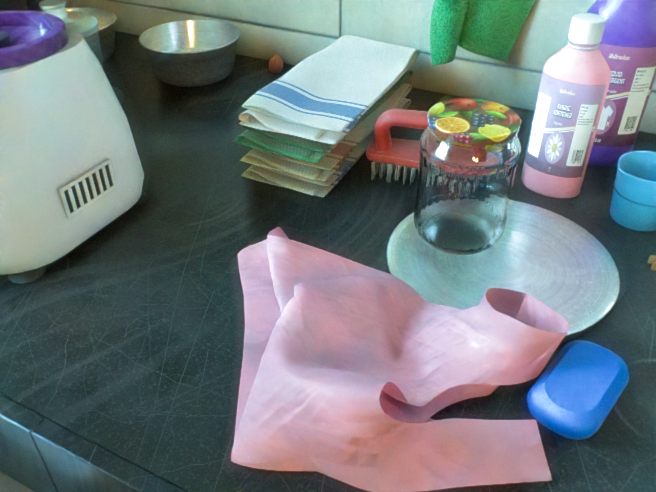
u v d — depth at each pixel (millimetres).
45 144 580
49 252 608
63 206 607
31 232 589
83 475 468
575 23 628
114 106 651
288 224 692
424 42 943
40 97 573
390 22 951
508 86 919
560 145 692
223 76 997
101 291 603
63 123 595
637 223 671
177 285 609
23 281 613
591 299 580
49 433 471
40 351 540
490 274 618
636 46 696
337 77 818
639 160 691
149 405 492
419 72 973
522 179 752
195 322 567
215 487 435
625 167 691
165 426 476
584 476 440
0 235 578
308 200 731
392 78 824
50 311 580
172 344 545
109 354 536
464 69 937
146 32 1011
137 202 724
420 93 978
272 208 718
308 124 705
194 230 683
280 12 1031
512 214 695
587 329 558
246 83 1013
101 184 642
